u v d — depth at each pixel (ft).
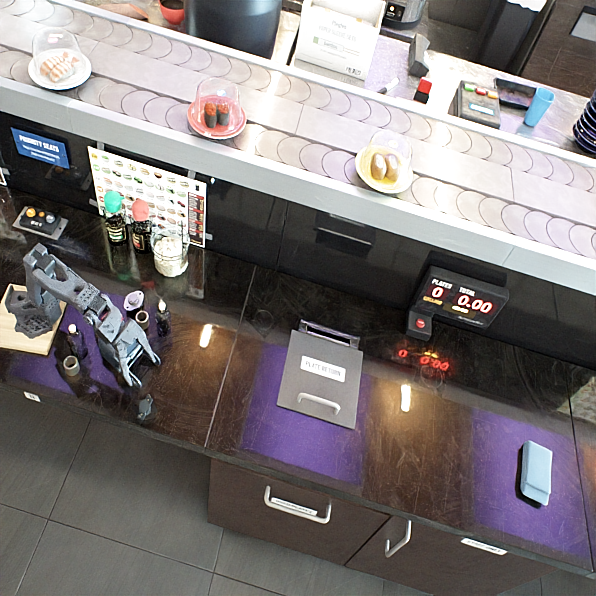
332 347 4.444
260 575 5.603
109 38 4.564
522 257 3.985
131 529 5.651
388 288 4.687
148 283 4.527
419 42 6.038
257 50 5.414
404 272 4.495
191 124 3.954
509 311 4.533
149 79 4.315
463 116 5.061
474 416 4.313
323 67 5.805
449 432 4.197
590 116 5.446
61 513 5.629
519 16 8.946
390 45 6.293
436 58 6.296
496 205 4.152
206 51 4.725
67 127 4.129
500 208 4.140
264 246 4.676
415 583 5.299
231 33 5.168
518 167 4.472
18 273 4.377
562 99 6.235
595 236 4.135
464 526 3.801
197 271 4.680
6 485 5.695
